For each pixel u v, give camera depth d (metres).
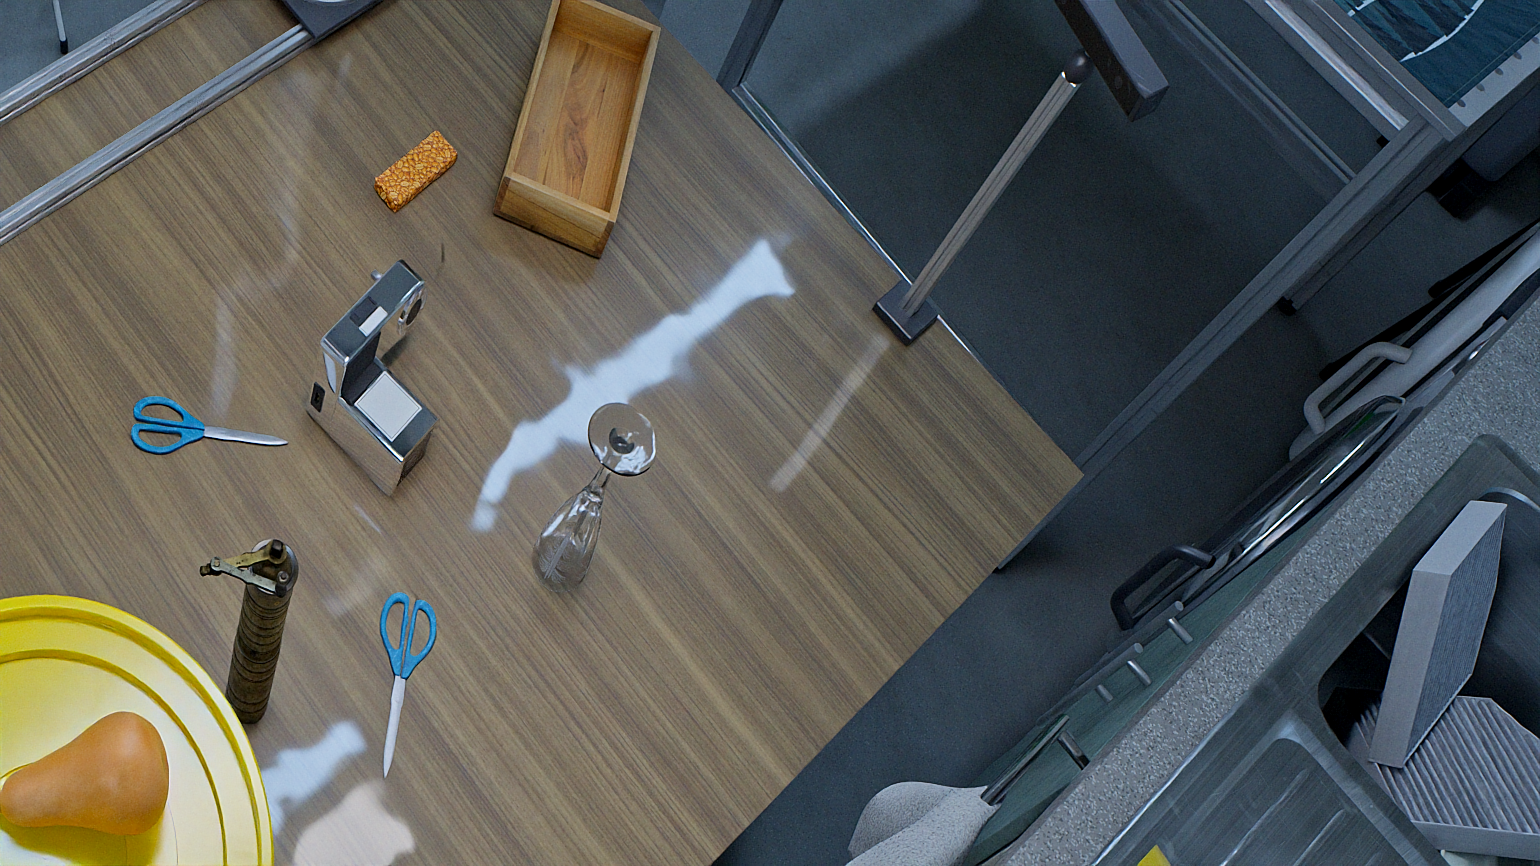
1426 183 2.379
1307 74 2.923
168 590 1.297
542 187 1.452
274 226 1.472
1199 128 2.834
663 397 1.431
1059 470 1.439
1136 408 2.028
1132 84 1.168
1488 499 1.338
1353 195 1.680
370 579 1.320
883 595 1.363
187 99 1.500
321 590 1.311
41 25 2.667
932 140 2.756
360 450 1.345
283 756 1.244
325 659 1.284
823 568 1.368
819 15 2.863
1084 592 2.380
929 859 1.219
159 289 1.427
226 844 0.797
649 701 1.296
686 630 1.328
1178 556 1.789
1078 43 2.898
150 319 1.412
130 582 1.297
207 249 1.452
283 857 1.208
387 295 1.319
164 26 1.564
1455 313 1.888
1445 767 1.342
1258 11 1.689
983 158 2.749
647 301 1.477
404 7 1.611
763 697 1.308
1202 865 1.154
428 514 1.353
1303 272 1.762
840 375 1.461
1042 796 1.426
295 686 1.271
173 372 1.390
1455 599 1.281
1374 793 1.186
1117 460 2.494
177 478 1.344
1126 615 1.898
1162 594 1.841
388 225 1.485
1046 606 2.362
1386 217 2.450
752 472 1.405
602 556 1.352
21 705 0.826
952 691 2.284
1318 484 1.681
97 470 1.339
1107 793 1.167
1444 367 1.876
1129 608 2.051
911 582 1.371
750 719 1.298
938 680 2.289
